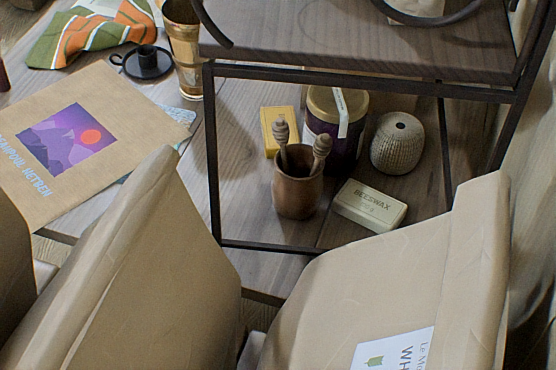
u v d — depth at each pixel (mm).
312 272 591
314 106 910
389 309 478
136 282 450
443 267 463
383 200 934
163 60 1146
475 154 1032
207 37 628
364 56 618
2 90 1084
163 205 480
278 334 551
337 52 620
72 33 1147
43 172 974
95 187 958
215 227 811
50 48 1157
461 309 402
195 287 528
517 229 644
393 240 530
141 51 1129
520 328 518
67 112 1058
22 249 606
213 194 765
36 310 563
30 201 940
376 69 625
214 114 676
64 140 1016
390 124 964
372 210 921
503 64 618
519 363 490
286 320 554
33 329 534
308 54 620
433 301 448
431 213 953
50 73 1122
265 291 860
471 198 467
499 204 447
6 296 604
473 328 387
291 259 894
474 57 623
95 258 426
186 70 1036
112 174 974
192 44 988
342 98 921
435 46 632
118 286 430
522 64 590
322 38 633
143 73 1122
